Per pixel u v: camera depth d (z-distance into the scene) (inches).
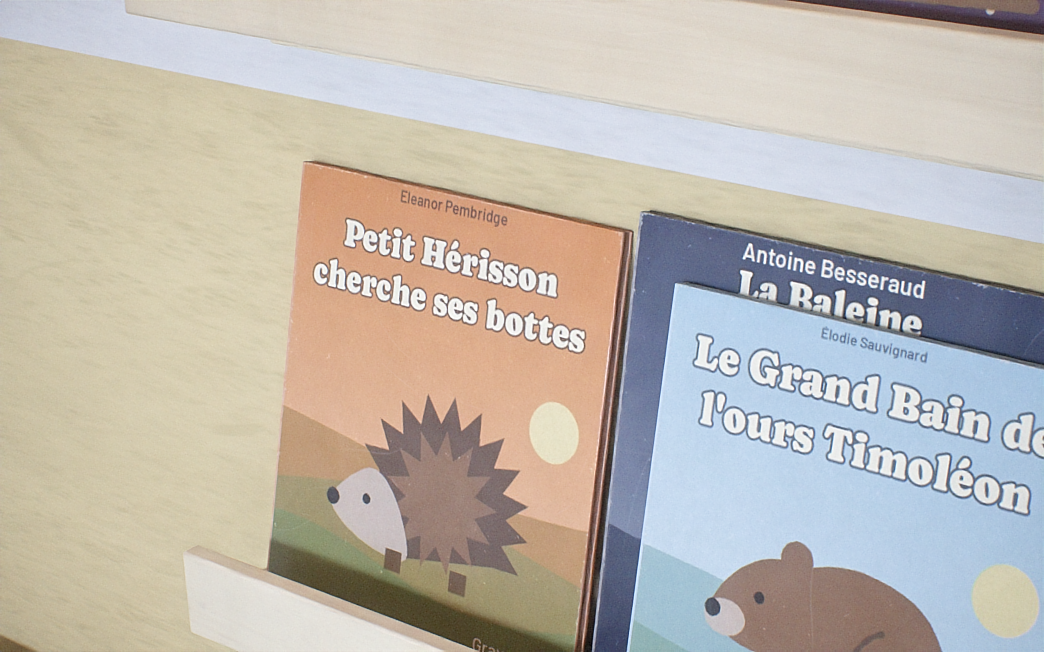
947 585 37.64
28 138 52.98
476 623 44.87
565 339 42.85
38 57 51.78
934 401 37.55
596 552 45.31
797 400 39.19
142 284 51.97
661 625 41.33
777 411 39.46
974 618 37.38
